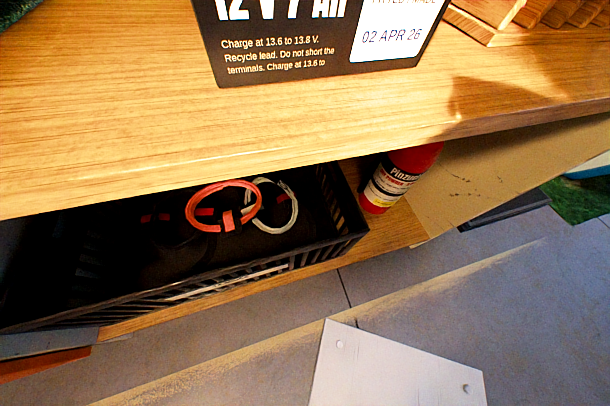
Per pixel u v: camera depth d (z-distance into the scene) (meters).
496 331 0.599
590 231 0.823
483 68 0.167
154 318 0.449
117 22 0.154
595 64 0.194
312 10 0.101
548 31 0.198
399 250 0.708
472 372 0.531
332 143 0.108
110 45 0.136
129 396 0.462
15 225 0.327
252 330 0.549
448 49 0.182
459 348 0.568
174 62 0.131
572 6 0.189
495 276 0.688
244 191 0.627
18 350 0.300
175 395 0.470
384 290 0.633
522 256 0.737
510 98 0.144
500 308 0.634
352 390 0.492
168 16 0.168
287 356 0.526
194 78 0.124
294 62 0.119
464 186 0.479
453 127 0.130
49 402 0.447
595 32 0.216
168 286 0.305
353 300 0.610
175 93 0.114
